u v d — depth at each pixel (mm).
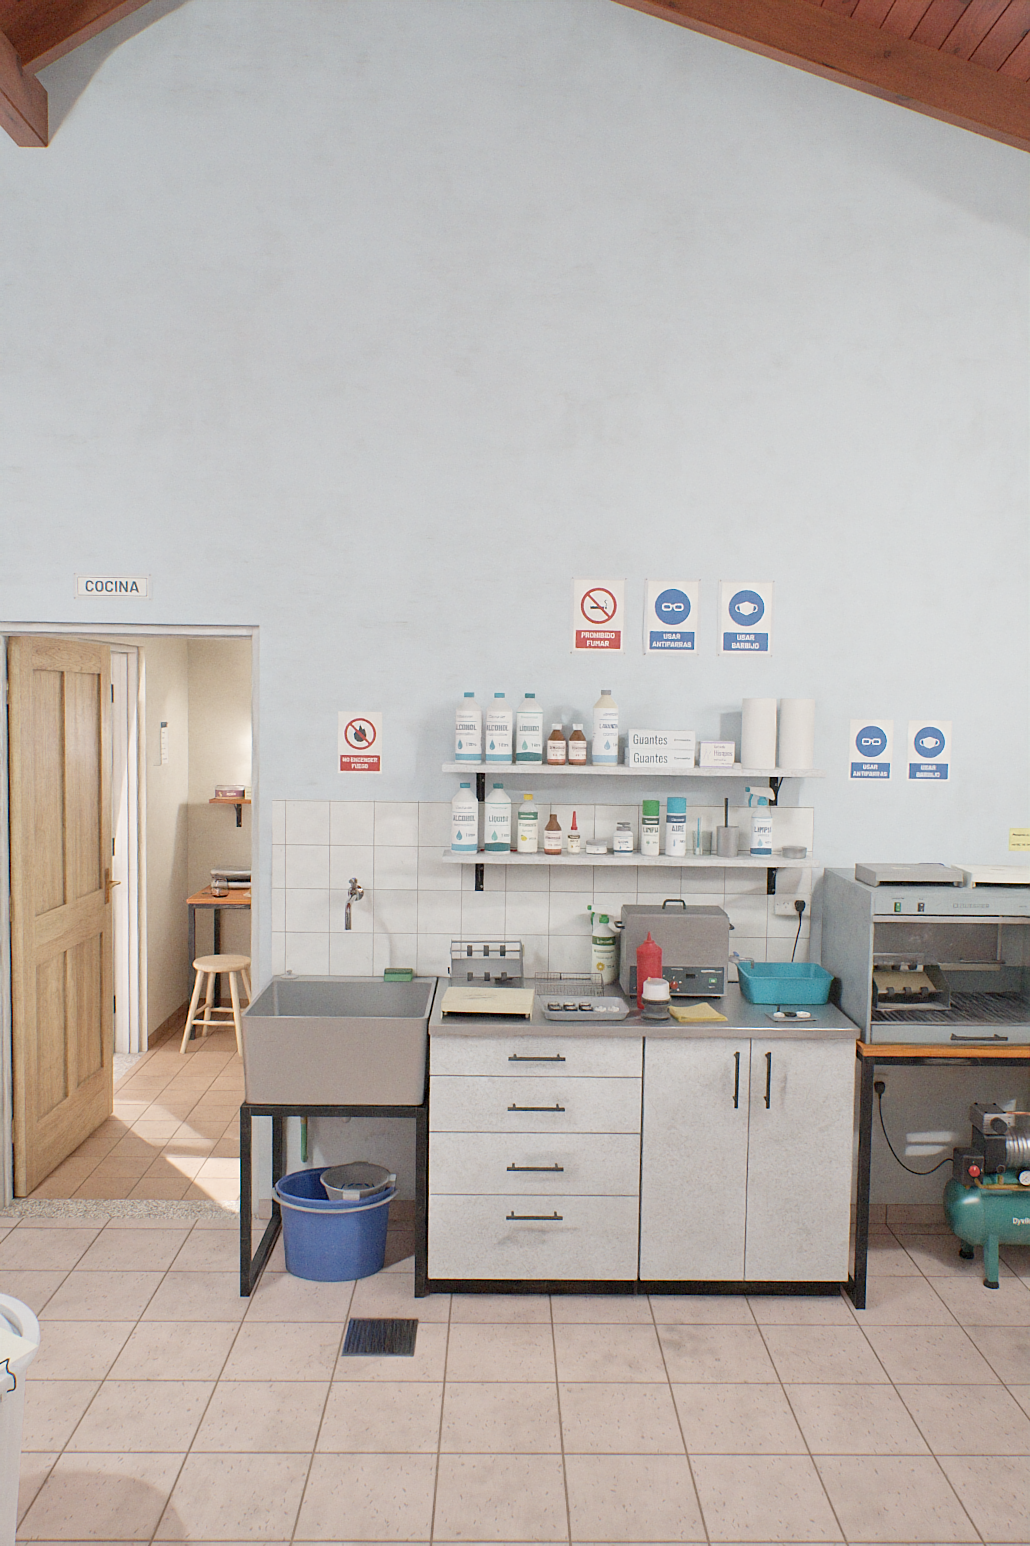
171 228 3900
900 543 4009
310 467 3958
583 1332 3412
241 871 6482
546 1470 2797
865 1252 3553
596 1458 2844
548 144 3904
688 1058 3517
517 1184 3532
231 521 3965
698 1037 3513
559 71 3890
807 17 3685
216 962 6083
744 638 4017
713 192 3924
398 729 4020
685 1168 3538
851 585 4016
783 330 3957
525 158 3906
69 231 3895
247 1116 3547
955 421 3986
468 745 3874
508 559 3989
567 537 3988
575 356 3950
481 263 3925
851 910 3710
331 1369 3204
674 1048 3514
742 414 3972
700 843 3987
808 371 3967
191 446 3947
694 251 3935
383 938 4057
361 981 3989
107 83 3867
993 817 4076
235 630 4024
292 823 4026
